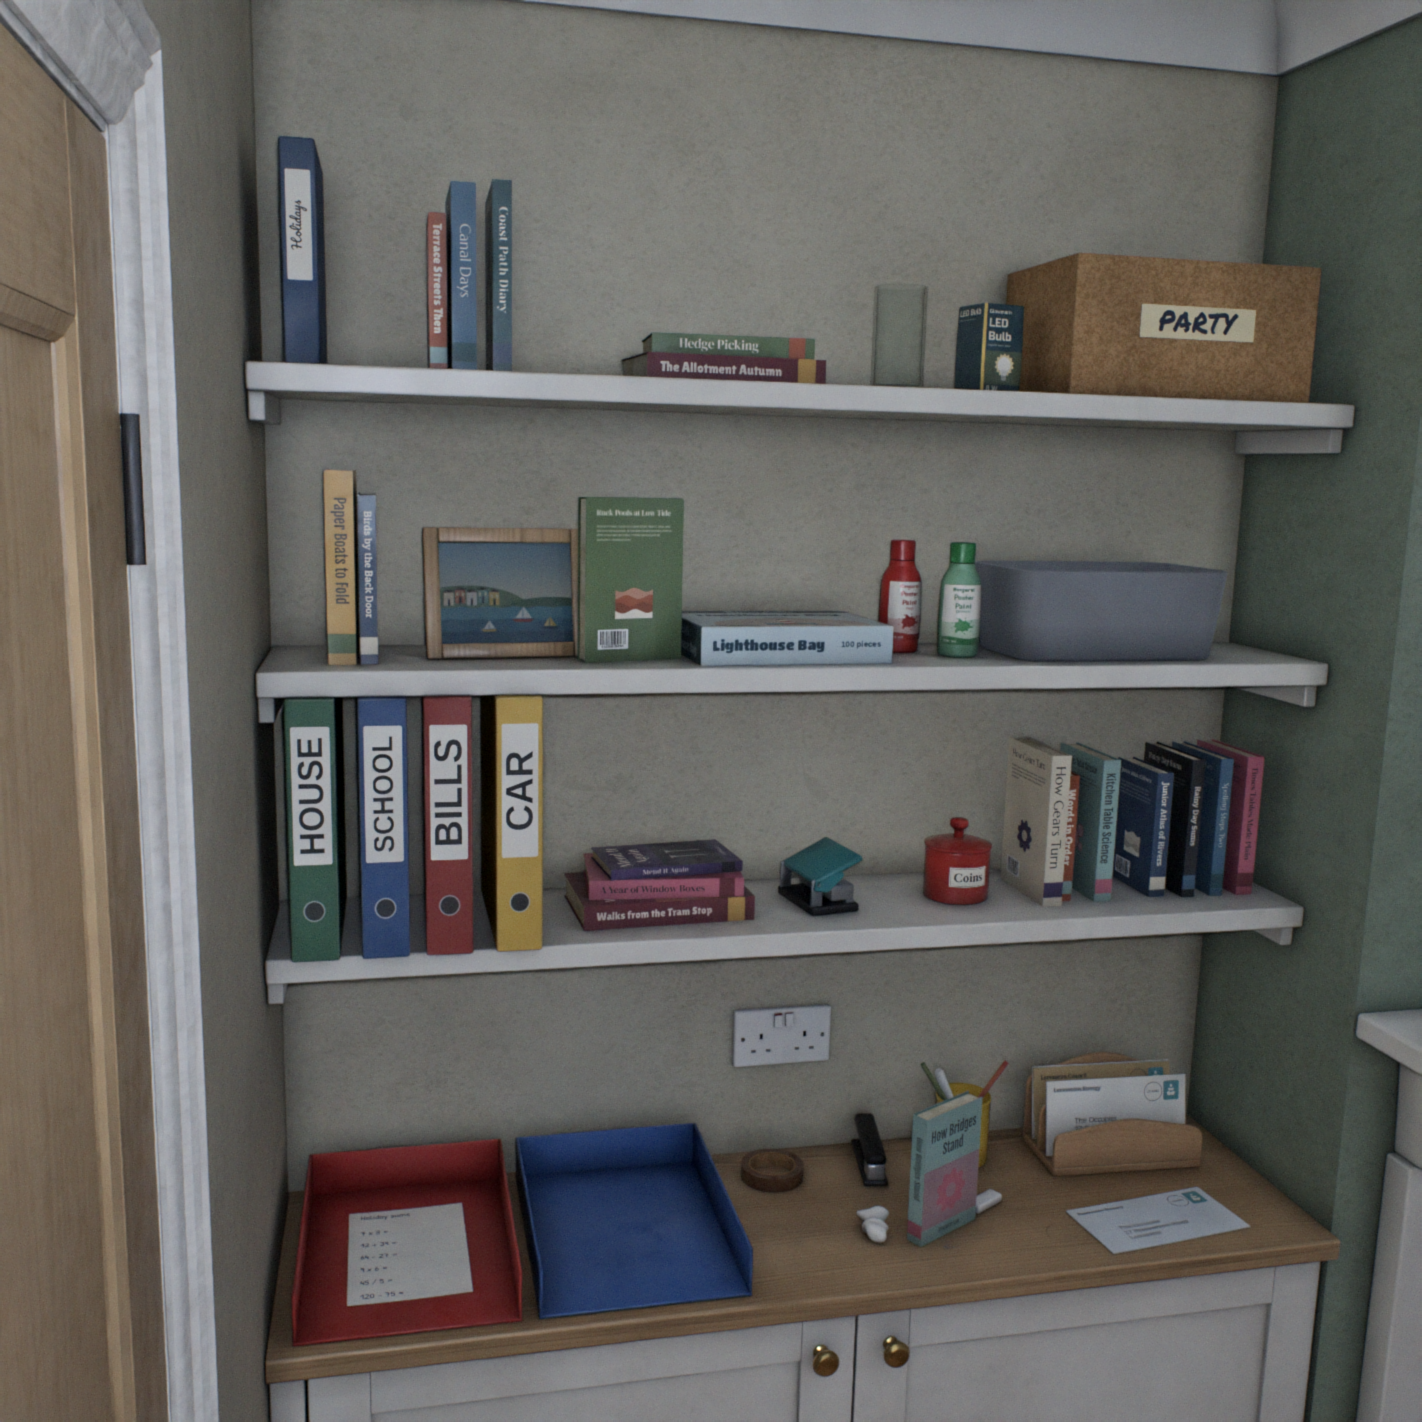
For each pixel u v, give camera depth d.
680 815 1.963
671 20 1.775
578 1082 1.999
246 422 1.540
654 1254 1.792
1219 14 1.901
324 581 1.800
